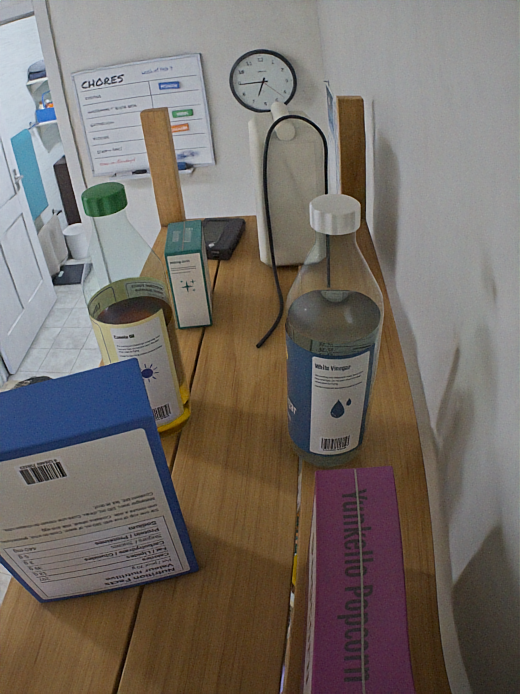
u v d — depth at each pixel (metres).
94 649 0.328
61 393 0.298
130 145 1.970
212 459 0.488
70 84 1.860
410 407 0.496
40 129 3.812
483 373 0.327
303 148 0.642
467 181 0.346
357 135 0.779
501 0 0.219
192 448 0.503
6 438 0.271
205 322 0.664
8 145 3.058
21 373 3.105
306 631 0.279
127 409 0.280
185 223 0.668
